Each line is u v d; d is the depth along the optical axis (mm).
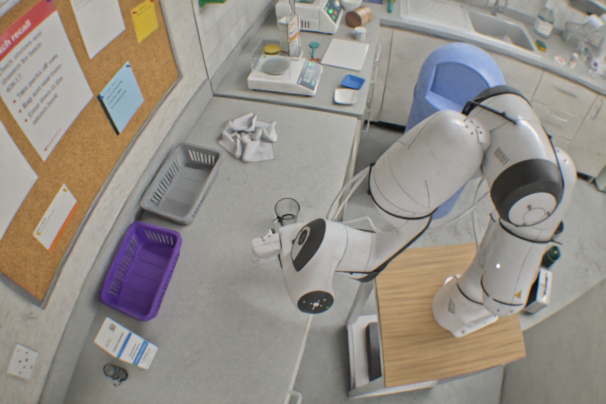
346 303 1778
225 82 1435
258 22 1678
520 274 523
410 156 429
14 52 459
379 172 480
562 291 1663
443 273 958
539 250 493
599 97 1550
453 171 400
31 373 585
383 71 2077
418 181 427
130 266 935
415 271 970
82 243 802
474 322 843
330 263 628
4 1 393
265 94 1373
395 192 457
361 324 1563
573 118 1774
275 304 878
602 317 796
